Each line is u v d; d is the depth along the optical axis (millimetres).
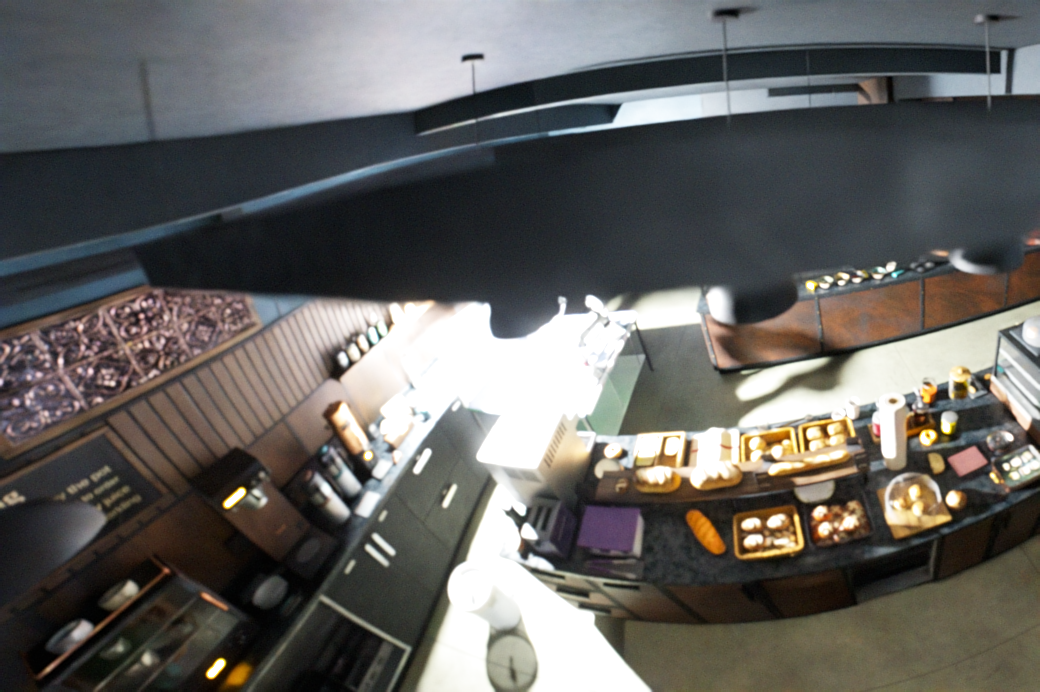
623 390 2847
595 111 4317
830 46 1991
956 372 2008
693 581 924
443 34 530
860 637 1130
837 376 3576
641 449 1572
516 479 928
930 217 244
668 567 961
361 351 777
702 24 1179
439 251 142
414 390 1254
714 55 1859
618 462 1445
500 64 1024
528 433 1134
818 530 1250
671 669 694
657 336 4148
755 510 1362
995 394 2129
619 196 182
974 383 2242
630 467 1480
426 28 446
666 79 1801
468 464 1286
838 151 217
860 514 1336
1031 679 711
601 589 814
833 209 223
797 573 1050
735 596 1030
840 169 220
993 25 1516
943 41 1972
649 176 186
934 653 1000
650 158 185
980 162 248
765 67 1957
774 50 1962
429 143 1392
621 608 867
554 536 808
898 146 228
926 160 236
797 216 217
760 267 216
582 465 1331
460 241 148
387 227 119
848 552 1168
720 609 1033
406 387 1189
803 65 2019
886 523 1318
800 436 1786
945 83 3217
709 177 197
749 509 1363
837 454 1564
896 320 4001
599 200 179
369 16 239
